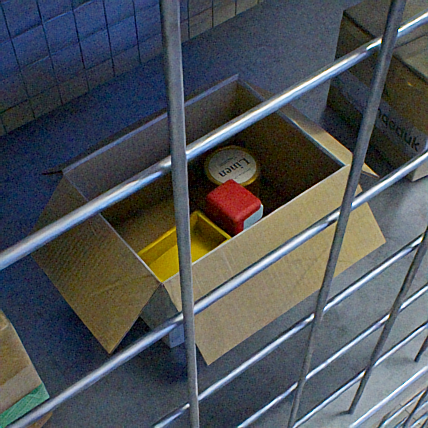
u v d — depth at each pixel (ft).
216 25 3.551
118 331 2.246
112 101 3.271
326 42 3.438
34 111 3.334
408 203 2.854
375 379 1.146
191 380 0.575
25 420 0.466
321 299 0.640
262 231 2.251
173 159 0.351
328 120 3.139
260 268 0.528
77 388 0.479
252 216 2.498
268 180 2.878
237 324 2.244
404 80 2.638
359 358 2.476
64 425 2.385
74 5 3.057
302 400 2.397
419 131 2.705
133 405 2.414
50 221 2.446
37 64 3.154
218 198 2.497
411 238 2.756
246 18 3.570
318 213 2.325
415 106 2.657
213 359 2.216
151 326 2.544
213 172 2.718
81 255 2.349
